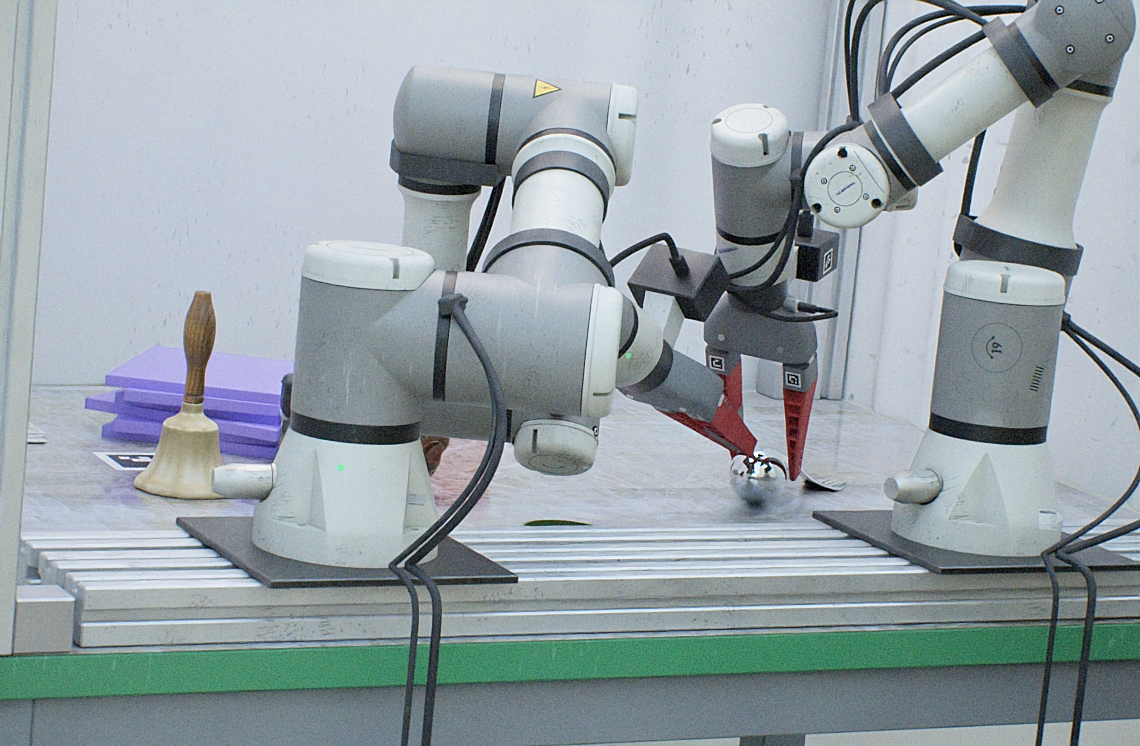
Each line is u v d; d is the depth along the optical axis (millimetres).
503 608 2223
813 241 2689
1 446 2027
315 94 3048
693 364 2579
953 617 2383
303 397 2192
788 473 2897
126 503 2517
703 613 2287
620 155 2359
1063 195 2519
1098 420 2939
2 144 1985
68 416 2839
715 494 2772
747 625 2305
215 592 2117
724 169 2565
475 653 2198
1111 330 2923
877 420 3215
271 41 3019
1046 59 2409
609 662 2246
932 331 3171
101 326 2997
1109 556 2446
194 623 2115
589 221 2280
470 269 2464
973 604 2389
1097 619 2442
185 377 2772
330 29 3042
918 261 3208
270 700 2147
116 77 2959
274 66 3025
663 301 2581
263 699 2145
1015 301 2397
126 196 2986
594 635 2246
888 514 2523
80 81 2940
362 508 2175
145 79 2974
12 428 2022
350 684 2160
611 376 2168
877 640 2342
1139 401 2902
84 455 2681
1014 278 2399
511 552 2301
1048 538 2430
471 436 2447
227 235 3034
